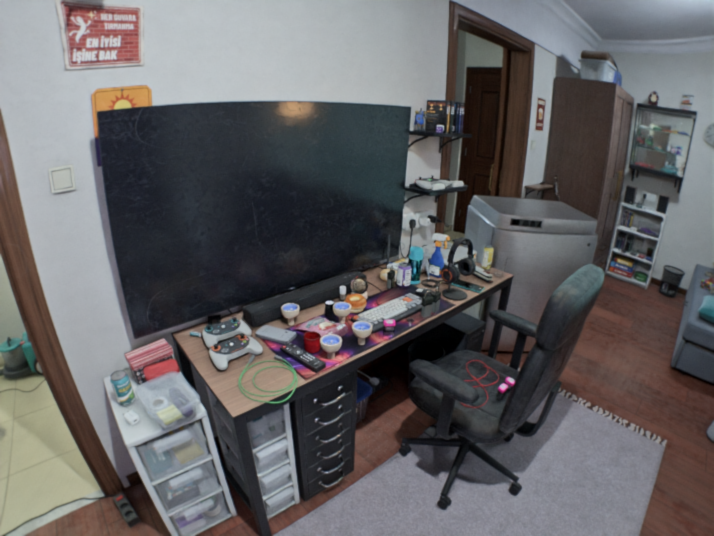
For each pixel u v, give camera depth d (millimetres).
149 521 1300
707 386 2068
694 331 2073
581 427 1854
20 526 1189
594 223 2209
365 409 2048
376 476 1625
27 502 1276
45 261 1019
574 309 987
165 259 1232
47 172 948
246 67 1281
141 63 1027
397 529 1369
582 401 2051
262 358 1283
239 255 1429
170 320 1317
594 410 1969
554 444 1760
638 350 2530
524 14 2342
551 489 1502
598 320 2974
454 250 1631
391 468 1669
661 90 3135
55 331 1089
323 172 1559
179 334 1389
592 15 2684
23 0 772
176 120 1093
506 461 1684
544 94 2908
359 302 1575
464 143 4716
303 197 1536
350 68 1584
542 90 2864
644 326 2862
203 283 1364
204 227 1293
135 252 1150
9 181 872
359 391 1900
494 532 1329
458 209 5060
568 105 2931
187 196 1212
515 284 2315
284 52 1356
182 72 1135
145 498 1401
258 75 1324
